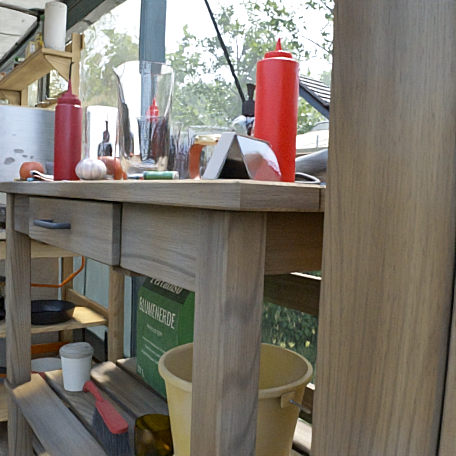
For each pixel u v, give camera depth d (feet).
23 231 3.841
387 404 1.090
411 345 1.040
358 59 1.147
